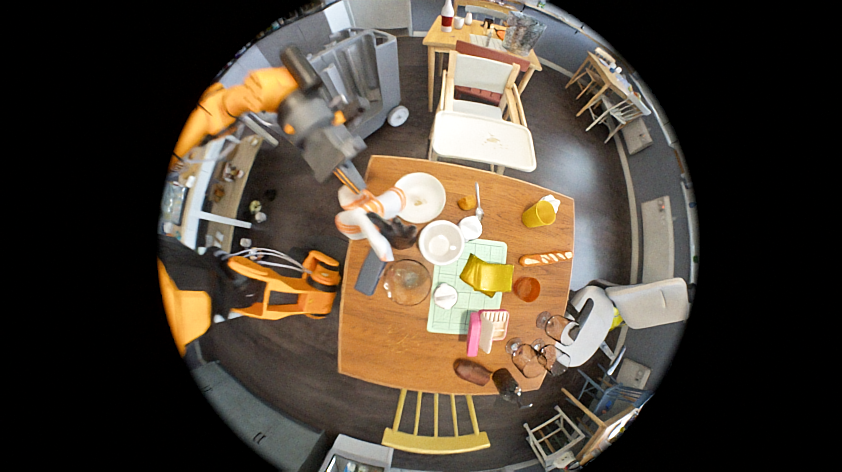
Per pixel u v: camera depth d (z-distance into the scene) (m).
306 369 1.158
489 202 0.530
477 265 0.461
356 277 0.509
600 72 0.757
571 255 0.497
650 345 0.698
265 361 1.146
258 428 0.630
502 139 0.563
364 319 0.498
